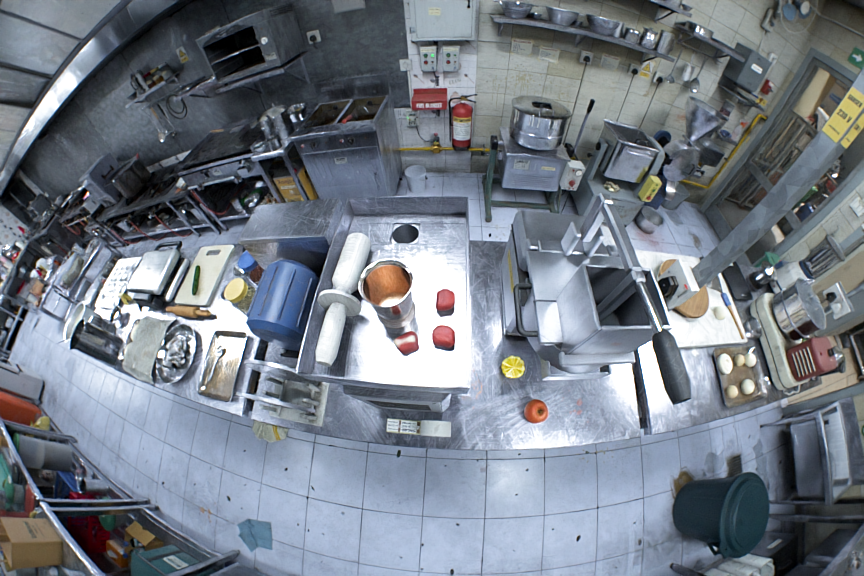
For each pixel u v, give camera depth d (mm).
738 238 329
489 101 1809
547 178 1750
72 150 1523
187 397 674
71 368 1499
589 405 643
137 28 592
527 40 1344
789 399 1121
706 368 648
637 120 1687
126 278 1021
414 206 527
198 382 702
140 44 964
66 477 765
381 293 425
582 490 1154
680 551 837
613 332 333
